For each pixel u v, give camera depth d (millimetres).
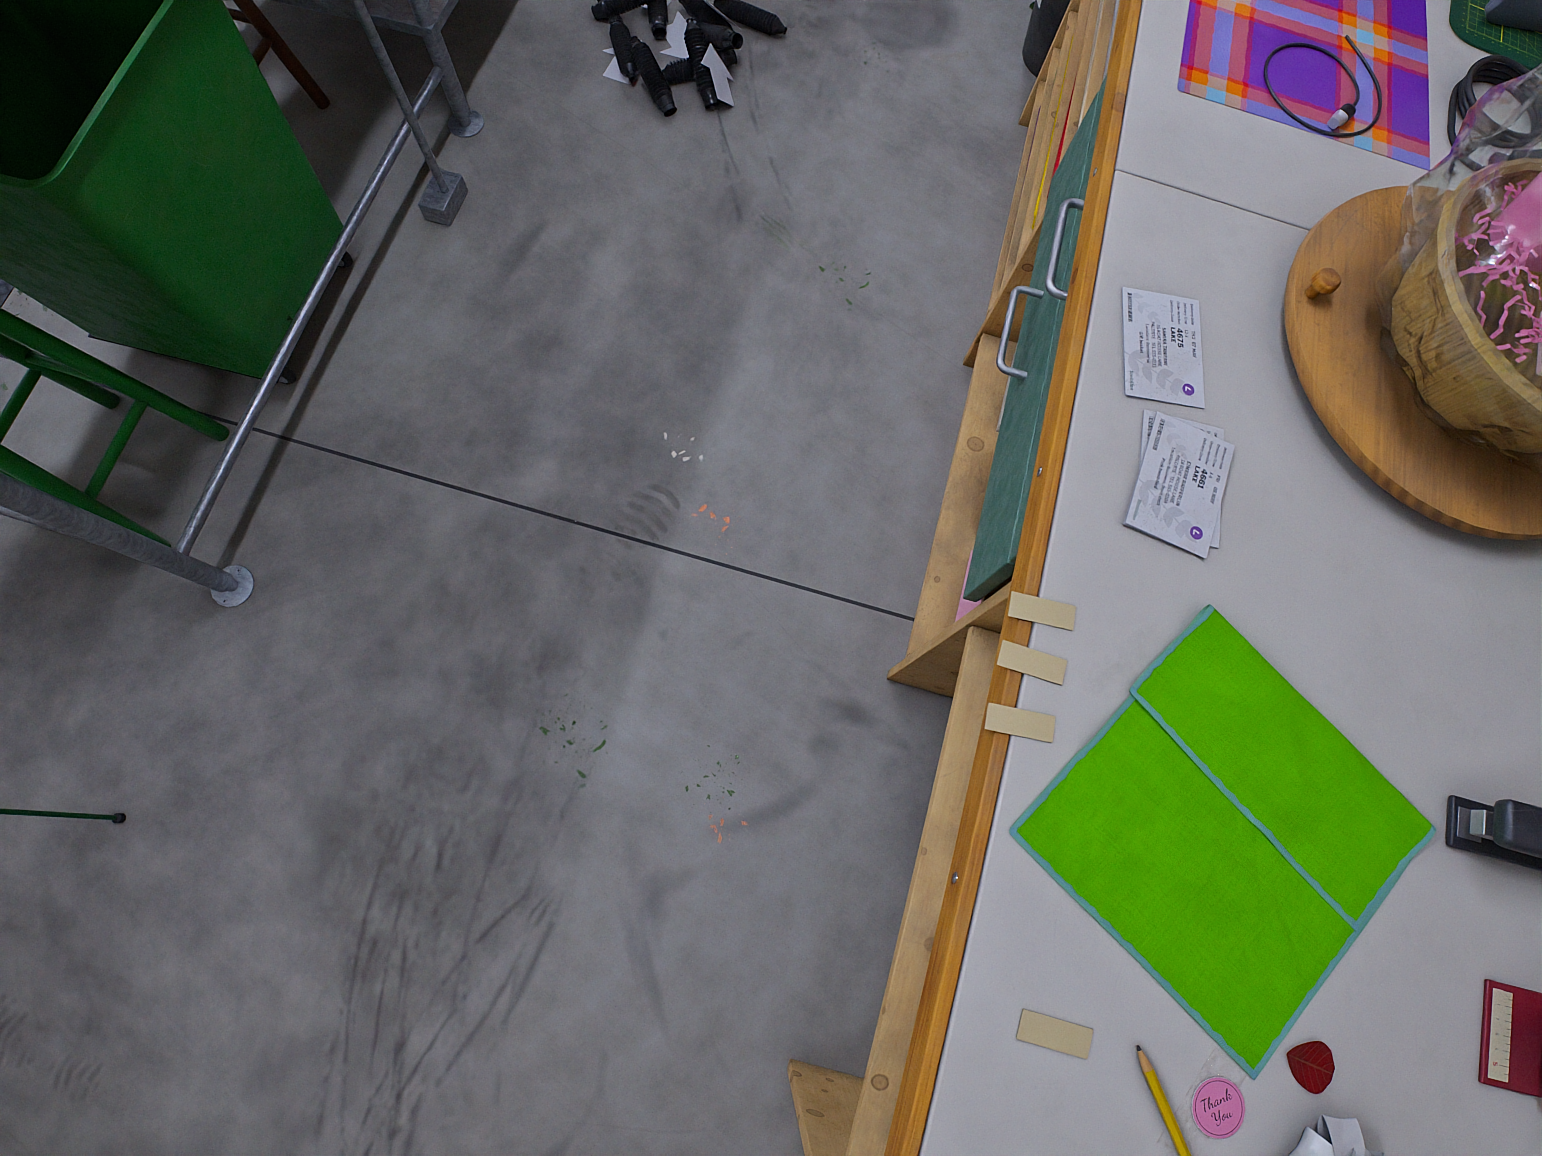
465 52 1772
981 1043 499
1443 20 793
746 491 1527
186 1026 1211
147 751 1320
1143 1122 492
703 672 1428
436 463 1498
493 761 1360
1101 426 626
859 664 1452
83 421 1471
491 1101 1217
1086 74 1262
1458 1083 510
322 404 1514
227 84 1116
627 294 1625
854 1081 1236
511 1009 1256
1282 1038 510
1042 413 811
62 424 1466
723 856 1345
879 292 1669
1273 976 521
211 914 1259
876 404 1597
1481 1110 506
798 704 1424
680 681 1421
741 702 1418
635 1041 1257
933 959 537
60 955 1224
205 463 1466
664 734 1394
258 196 1249
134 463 1456
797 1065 1240
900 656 1461
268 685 1366
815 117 1786
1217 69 743
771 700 1423
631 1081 1240
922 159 1775
